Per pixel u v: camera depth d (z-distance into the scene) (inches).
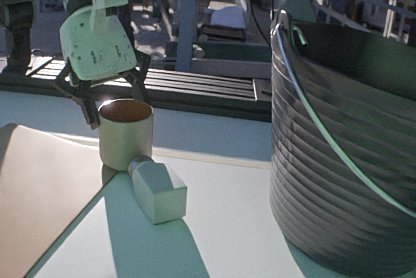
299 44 18.27
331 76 10.32
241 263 14.43
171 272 13.58
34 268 12.37
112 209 16.55
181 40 112.91
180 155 21.70
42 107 25.40
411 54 18.77
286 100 13.09
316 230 13.51
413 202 10.41
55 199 16.27
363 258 12.67
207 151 22.49
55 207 15.75
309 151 12.43
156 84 27.51
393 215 11.00
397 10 103.80
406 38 285.84
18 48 26.85
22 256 12.60
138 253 14.27
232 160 21.85
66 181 17.69
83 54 17.99
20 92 27.34
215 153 22.38
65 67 17.87
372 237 11.91
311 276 13.94
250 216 17.32
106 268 13.22
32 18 27.01
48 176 17.80
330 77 10.37
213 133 24.73
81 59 17.89
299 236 14.56
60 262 13.00
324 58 19.53
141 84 20.05
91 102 17.97
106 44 18.88
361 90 9.64
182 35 112.16
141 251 14.40
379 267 12.75
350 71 20.15
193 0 106.94
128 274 13.15
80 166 19.09
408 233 11.29
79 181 17.87
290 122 13.13
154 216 15.55
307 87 11.53
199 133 24.50
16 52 26.81
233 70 120.68
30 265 12.30
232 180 19.96
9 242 13.09
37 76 26.86
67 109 25.55
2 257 12.24
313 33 18.70
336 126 10.94
